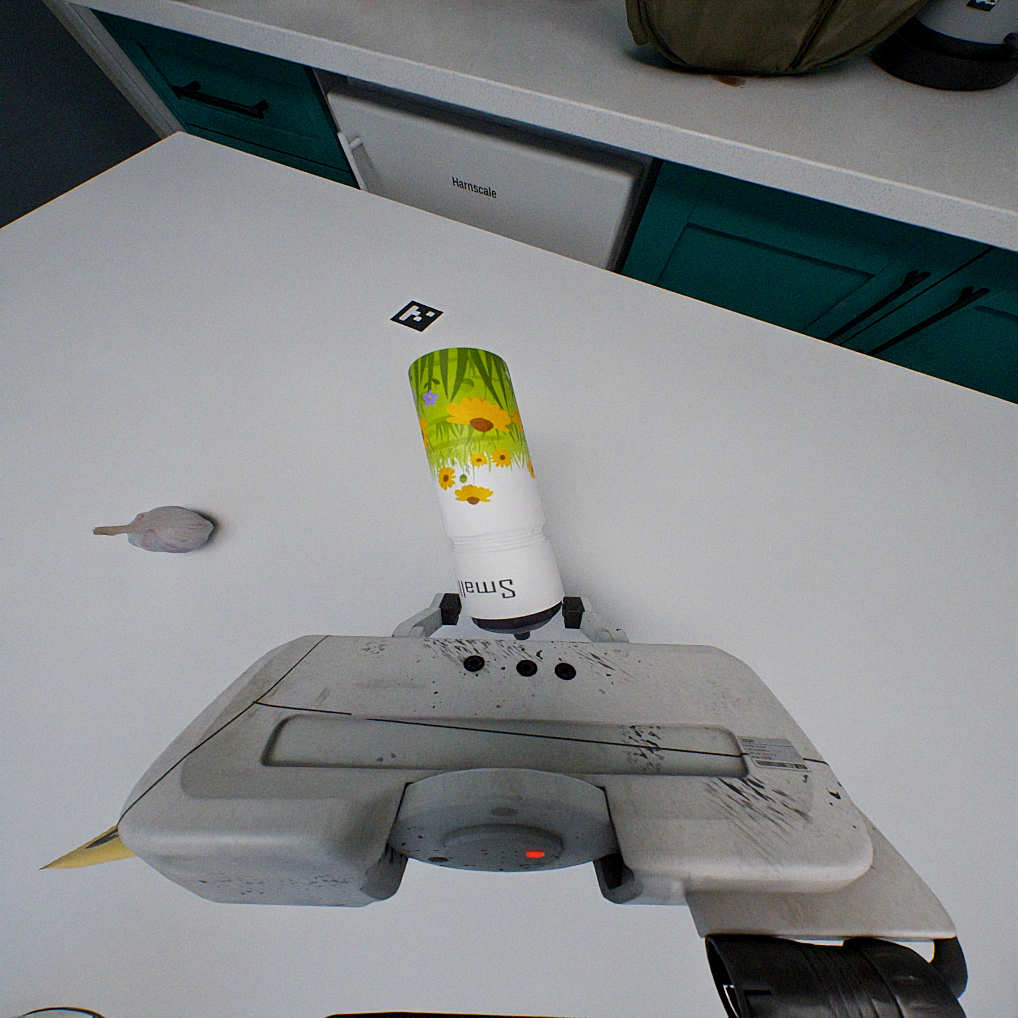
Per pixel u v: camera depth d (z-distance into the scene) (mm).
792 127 347
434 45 393
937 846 235
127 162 464
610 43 397
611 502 313
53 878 227
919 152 335
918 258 388
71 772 246
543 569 158
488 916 223
